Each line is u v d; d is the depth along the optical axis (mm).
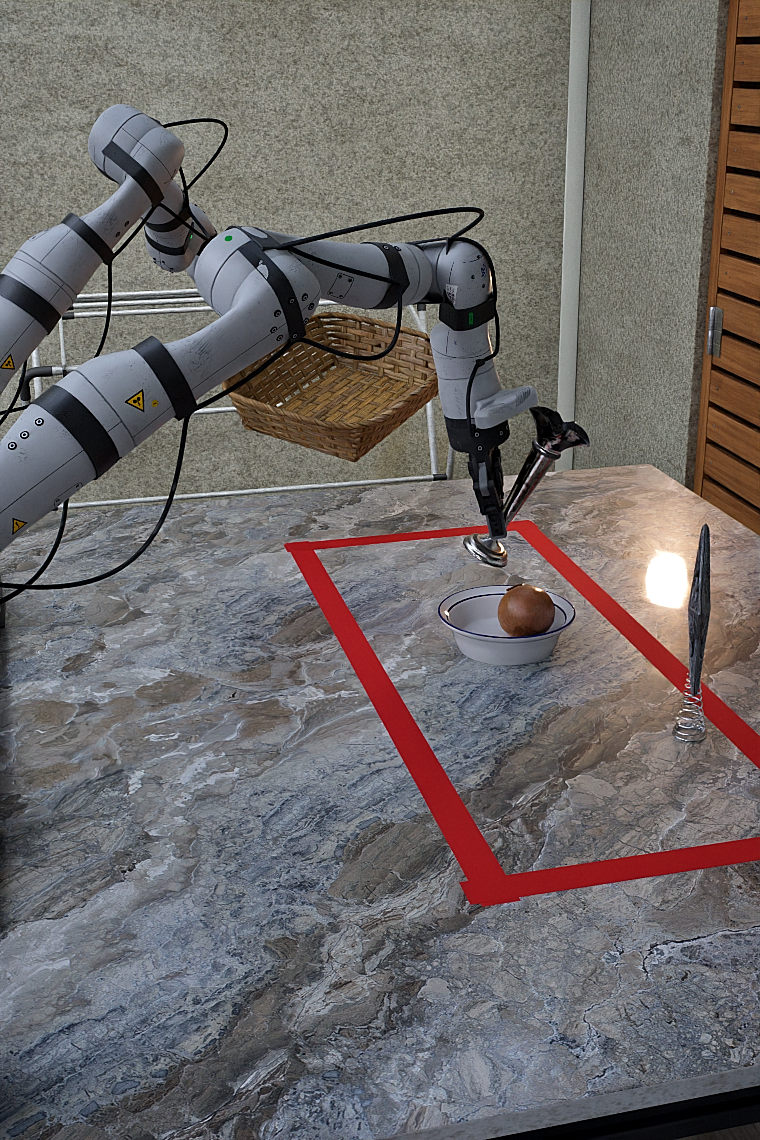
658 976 1162
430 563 2100
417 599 1963
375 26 3192
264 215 3285
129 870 1321
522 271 3479
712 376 2883
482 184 3378
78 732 1590
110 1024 1112
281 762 1518
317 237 1311
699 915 1243
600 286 3388
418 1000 1136
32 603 1964
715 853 1337
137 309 3295
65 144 3129
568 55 3315
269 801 1440
